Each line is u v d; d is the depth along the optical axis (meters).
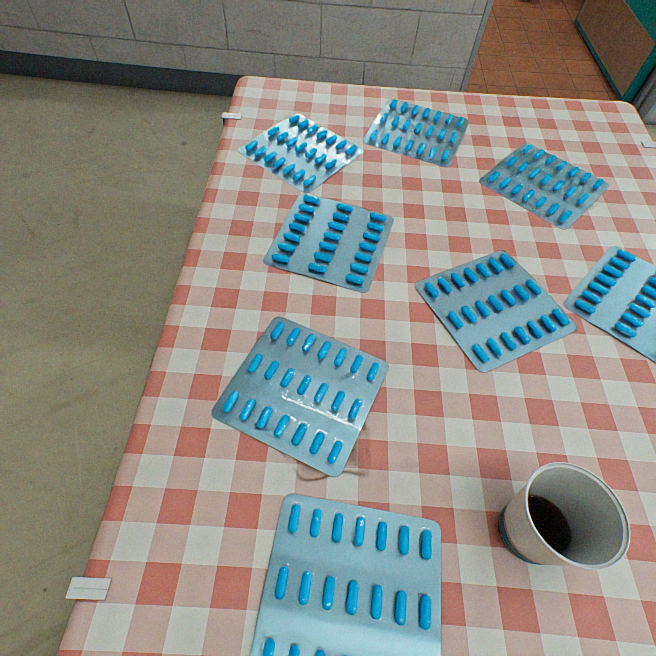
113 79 2.126
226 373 0.519
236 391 0.498
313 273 0.606
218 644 0.381
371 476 0.463
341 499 0.449
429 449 0.481
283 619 0.391
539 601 0.410
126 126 1.981
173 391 0.504
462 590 0.411
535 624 0.401
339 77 2.053
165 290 1.503
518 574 0.421
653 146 0.800
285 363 0.527
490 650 0.389
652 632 0.403
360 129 0.797
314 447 0.466
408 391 0.518
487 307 0.587
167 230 1.654
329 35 1.915
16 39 2.018
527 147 0.772
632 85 2.178
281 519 0.435
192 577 0.406
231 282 0.594
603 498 0.382
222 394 0.503
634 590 0.420
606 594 0.417
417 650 0.384
